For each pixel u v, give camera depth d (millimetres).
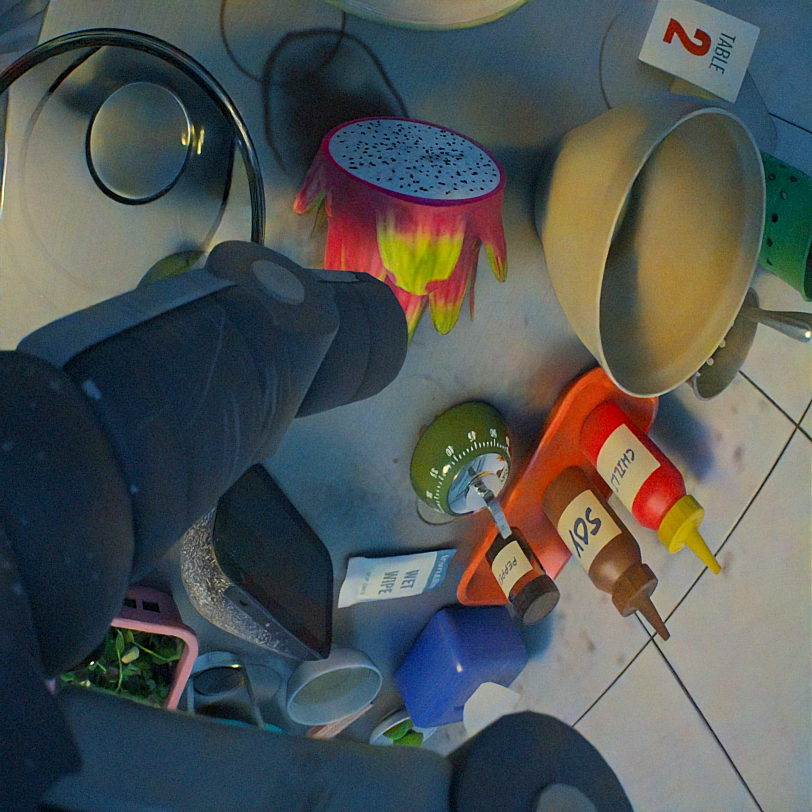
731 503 436
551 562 552
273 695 508
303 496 376
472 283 257
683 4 251
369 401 355
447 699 510
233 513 294
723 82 246
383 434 375
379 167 209
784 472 390
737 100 333
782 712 345
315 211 270
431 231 198
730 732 386
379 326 67
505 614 577
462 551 495
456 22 178
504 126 283
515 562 466
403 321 73
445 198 201
